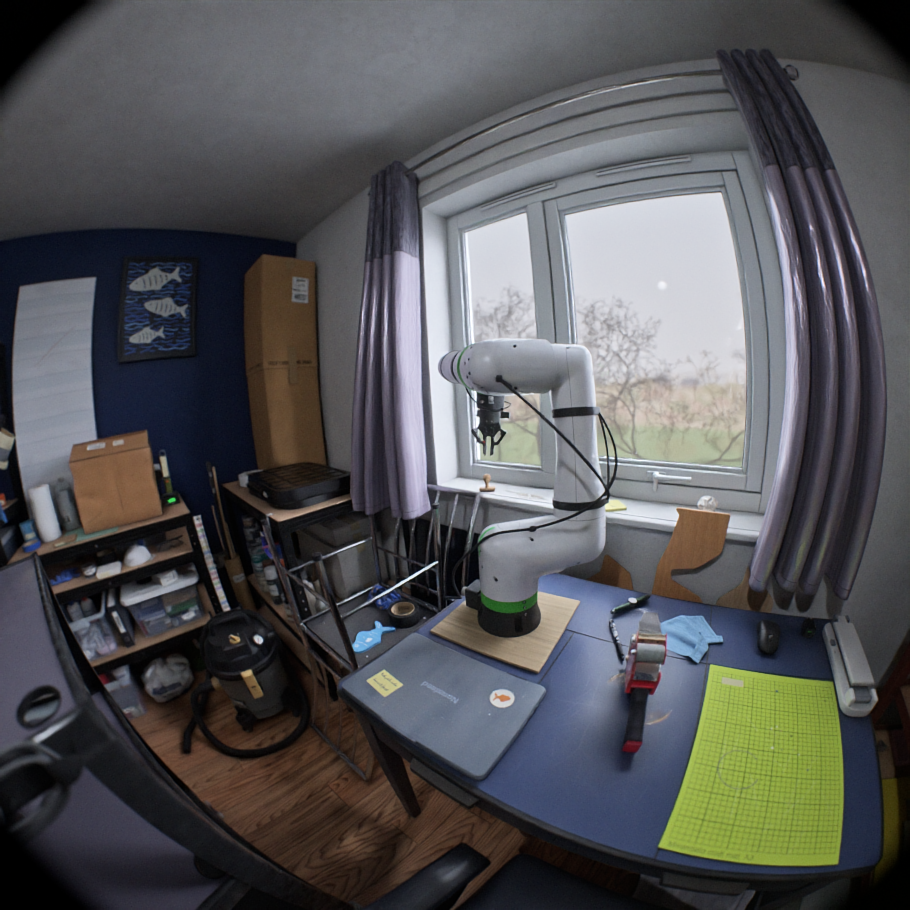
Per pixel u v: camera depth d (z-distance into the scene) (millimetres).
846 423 418
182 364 1393
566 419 717
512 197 1067
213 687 930
